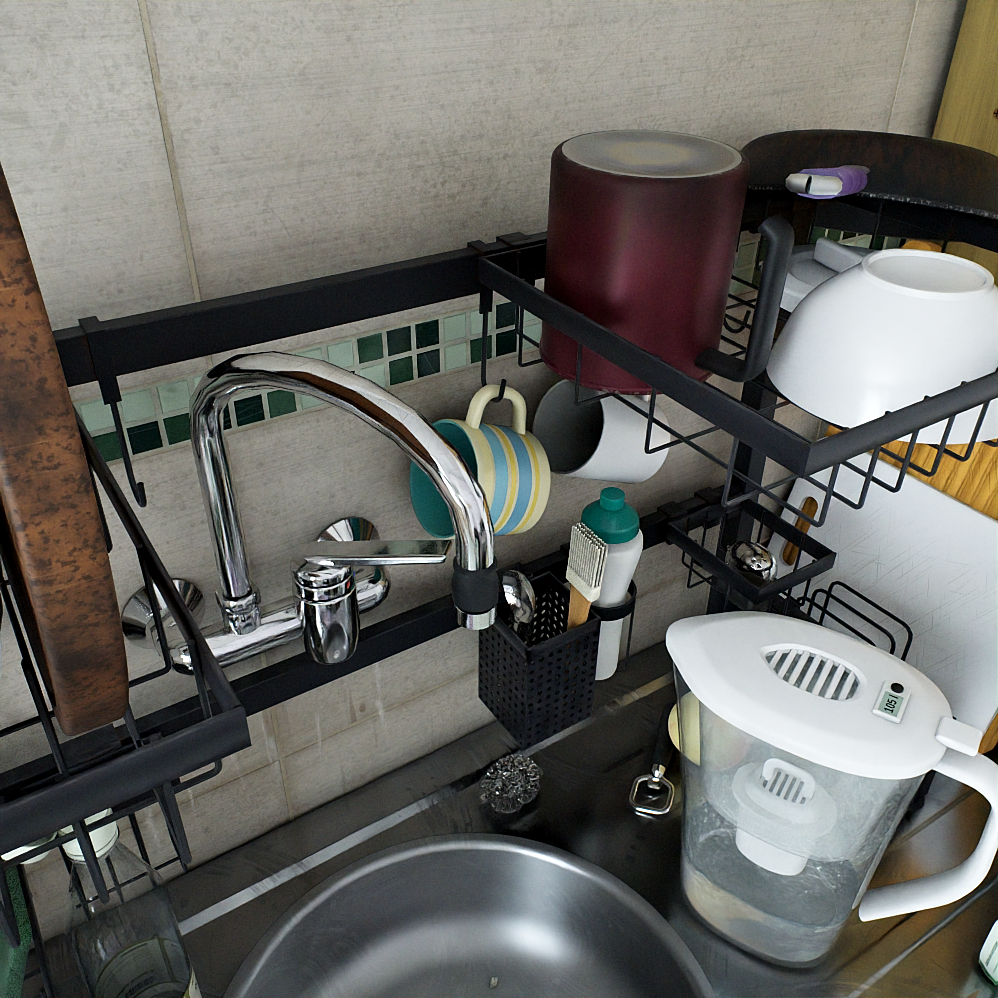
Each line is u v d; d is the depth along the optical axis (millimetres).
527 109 673
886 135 647
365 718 882
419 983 876
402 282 627
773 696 645
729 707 646
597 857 859
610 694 1024
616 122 721
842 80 834
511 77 654
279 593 755
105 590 263
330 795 906
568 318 575
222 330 574
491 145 670
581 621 786
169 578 355
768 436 461
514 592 773
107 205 549
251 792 844
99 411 604
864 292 578
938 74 901
